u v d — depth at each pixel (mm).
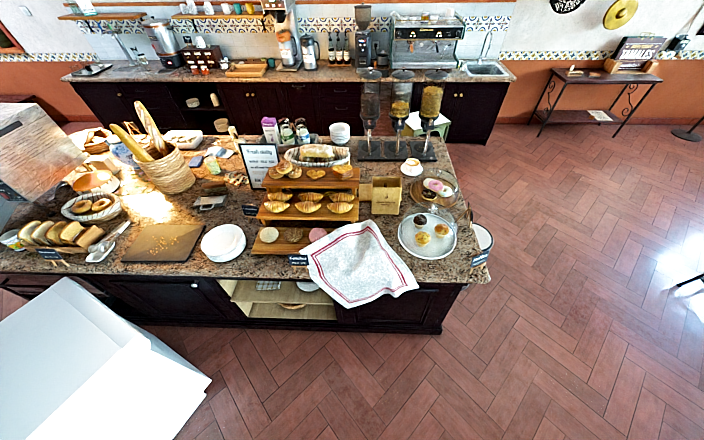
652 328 1945
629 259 2355
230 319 1913
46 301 1232
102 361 1054
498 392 1686
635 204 2828
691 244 2459
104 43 3438
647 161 3351
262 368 1798
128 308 1980
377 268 1251
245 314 1883
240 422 1599
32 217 1547
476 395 1677
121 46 3236
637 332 1927
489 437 1536
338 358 1834
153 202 1622
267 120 1855
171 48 3174
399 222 1482
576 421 1581
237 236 1340
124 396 1175
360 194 1624
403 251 1346
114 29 3111
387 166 1843
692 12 3001
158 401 1360
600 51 3311
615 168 3261
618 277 2234
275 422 1597
